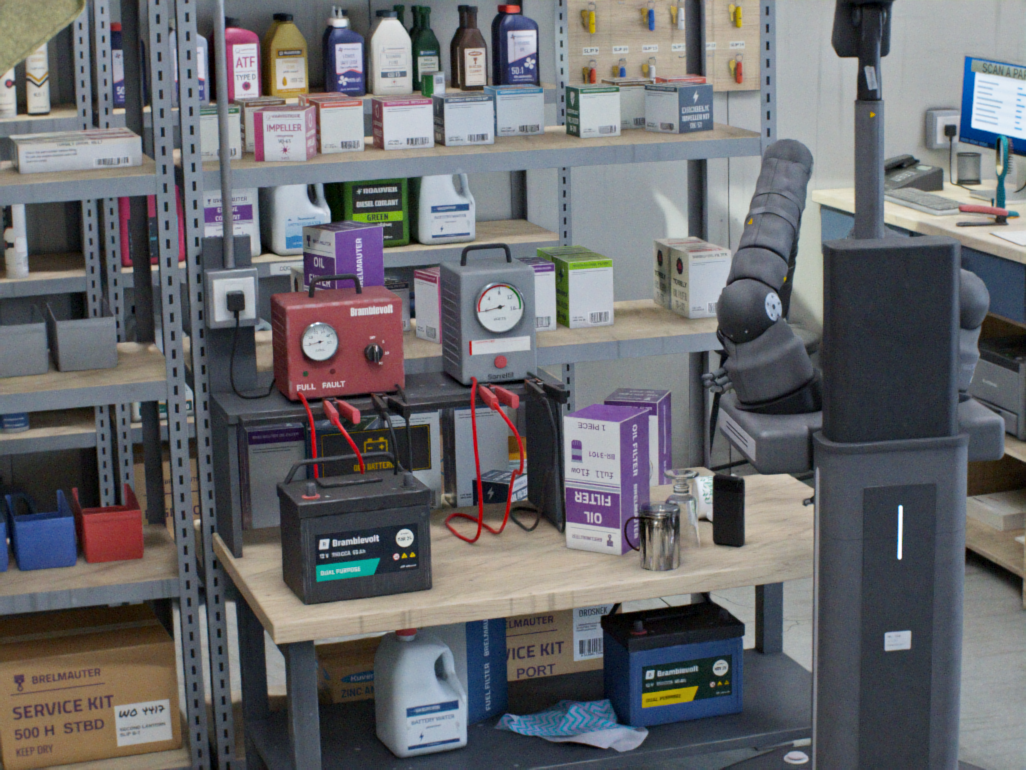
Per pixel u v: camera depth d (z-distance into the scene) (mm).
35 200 4432
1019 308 5829
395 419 5037
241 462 4913
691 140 4849
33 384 4565
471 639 4595
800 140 6949
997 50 7107
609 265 5013
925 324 3728
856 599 3791
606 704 4639
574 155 4770
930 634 3822
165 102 4475
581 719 4576
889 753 3856
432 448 5073
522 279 4549
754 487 4910
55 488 6424
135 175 4489
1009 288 5871
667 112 4984
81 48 5779
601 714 4608
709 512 4639
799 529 4579
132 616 4972
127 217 5975
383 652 4481
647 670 4564
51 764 4746
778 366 3913
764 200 4049
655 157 4828
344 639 5877
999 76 6644
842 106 6972
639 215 6829
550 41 6638
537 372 4703
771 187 4063
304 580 4147
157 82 4462
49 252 6292
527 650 5049
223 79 4433
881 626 3806
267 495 4825
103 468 6007
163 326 4973
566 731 4566
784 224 4018
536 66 6230
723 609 4628
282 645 4263
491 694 4663
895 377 3738
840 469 3742
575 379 6864
